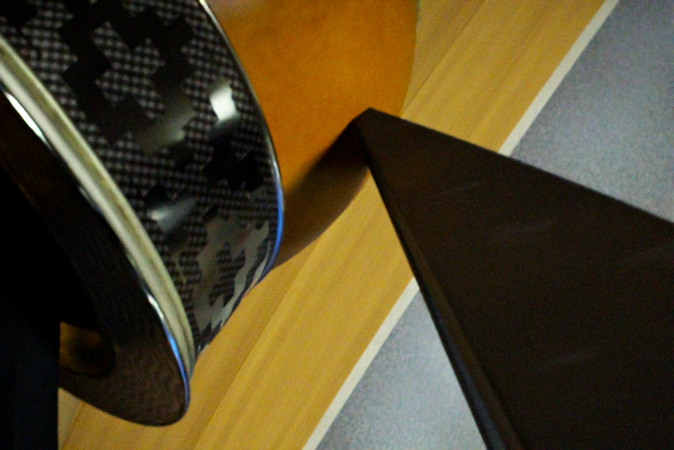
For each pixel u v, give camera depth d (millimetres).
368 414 1809
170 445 419
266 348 429
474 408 77
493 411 51
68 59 54
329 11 74
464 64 408
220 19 66
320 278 428
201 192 70
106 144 58
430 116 414
